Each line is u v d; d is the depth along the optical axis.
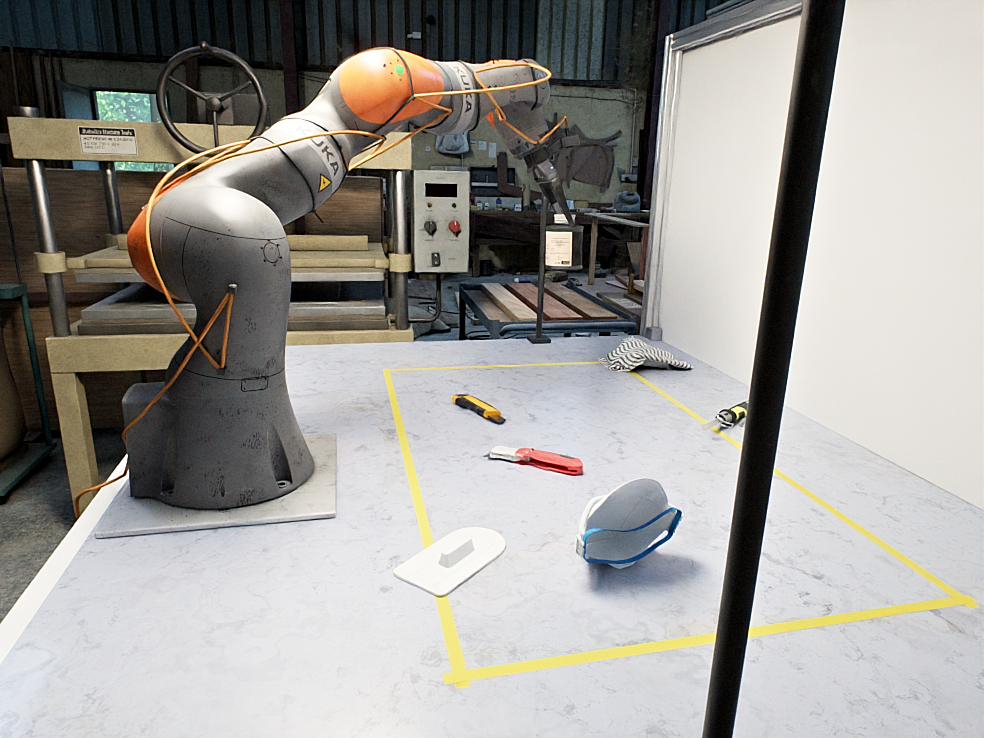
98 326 2.223
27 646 0.688
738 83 1.615
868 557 0.895
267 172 1.004
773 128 1.492
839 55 1.288
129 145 2.067
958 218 1.054
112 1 7.814
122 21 7.877
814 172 0.317
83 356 2.212
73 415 2.258
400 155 2.238
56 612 0.741
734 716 0.409
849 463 1.193
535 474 1.115
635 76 9.250
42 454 2.889
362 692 0.640
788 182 0.321
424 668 0.673
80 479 2.323
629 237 9.806
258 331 0.934
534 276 8.823
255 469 0.970
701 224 1.806
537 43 8.896
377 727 0.600
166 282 0.920
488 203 8.586
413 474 1.102
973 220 1.029
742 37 1.591
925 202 1.112
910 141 1.137
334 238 2.585
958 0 1.039
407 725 0.603
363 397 1.469
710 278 1.773
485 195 9.078
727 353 1.708
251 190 1.008
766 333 0.342
